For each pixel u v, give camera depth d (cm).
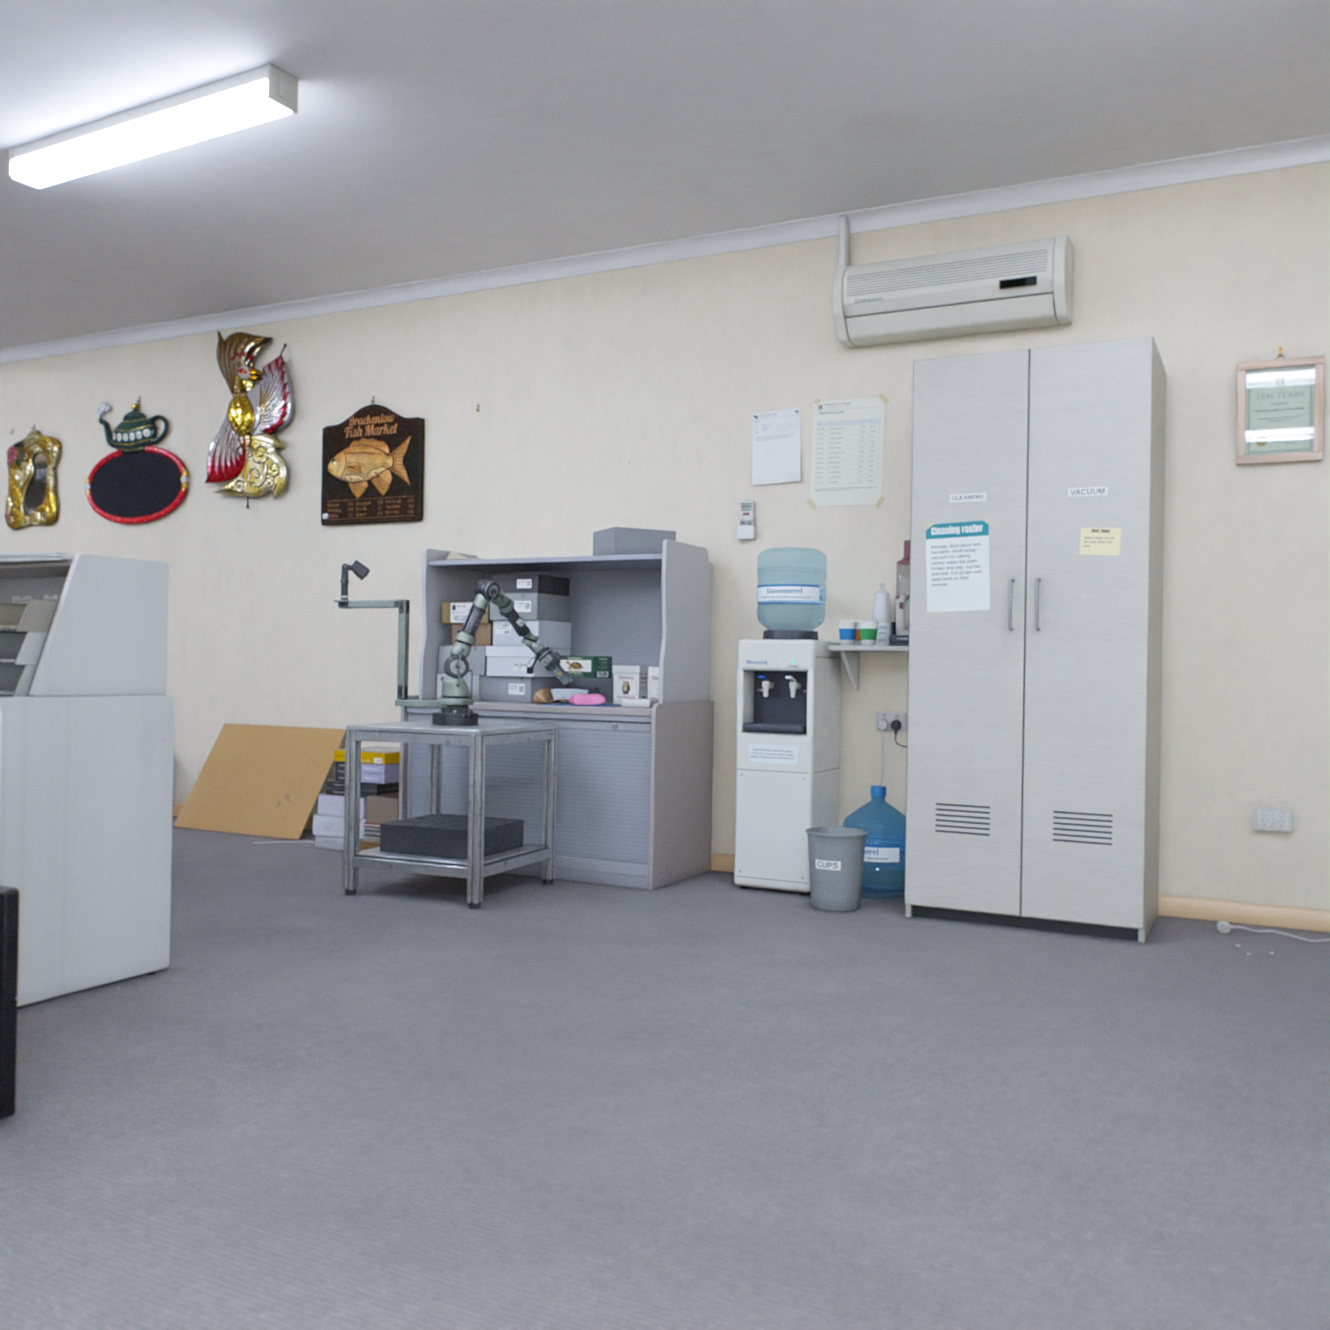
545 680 511.0
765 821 451.7
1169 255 424.5
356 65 362.7
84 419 679.7
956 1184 197.2
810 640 445.5
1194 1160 208.6
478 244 515.6
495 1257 170.2
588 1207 186.5
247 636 621.4
